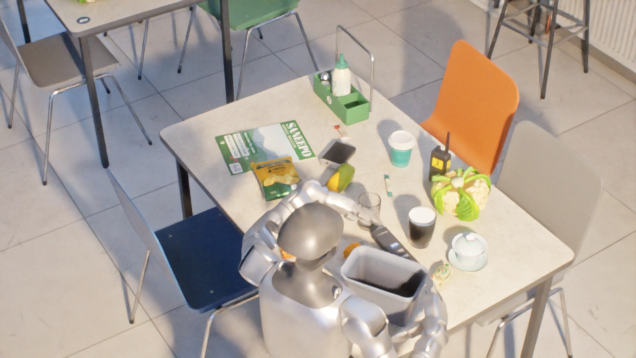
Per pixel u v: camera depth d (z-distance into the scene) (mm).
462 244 2488
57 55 3928
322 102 3138
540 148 2924
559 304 3407
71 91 4485
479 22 5003
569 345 3140
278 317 1981
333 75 3031
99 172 4001
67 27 3537
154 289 3466
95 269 3544
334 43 4822
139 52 4759
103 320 3342
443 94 3468
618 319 3345
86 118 4313
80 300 3417
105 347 3244
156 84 4528
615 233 3705
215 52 4754
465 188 2625
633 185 3941
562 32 4871
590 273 3531
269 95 3170
